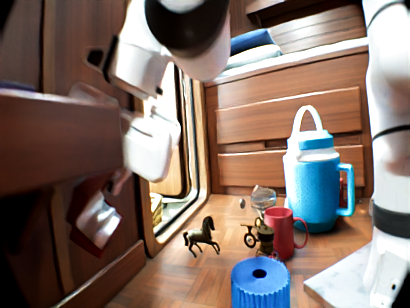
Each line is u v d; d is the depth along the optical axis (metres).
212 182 1.227
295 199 0.654
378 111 0.349
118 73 0.284
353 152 0.842
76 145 0.198
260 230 0.453
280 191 1.047
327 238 0.583
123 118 0.302
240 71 1.150
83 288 0.359
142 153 0.306
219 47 0.254
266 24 1.726
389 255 0.287
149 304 0.411
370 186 0.826
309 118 0.930
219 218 0.851
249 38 1.232
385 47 0.244
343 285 0.364
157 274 0.516
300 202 0.638
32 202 0.205
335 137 0.894
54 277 0.315
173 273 0.516
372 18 0.292
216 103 1.191
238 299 0.316
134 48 0.283
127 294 0.444
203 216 0.892
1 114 0.129
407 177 0.274
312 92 0.936
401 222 0.277
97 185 0.286
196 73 0.295
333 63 0.883
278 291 0.299
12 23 0.263
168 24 0.198
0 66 0.249
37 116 0.160
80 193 0.259
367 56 0.810
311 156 0.615
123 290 0.457
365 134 0.831
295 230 0.668
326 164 0.595
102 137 0.233
